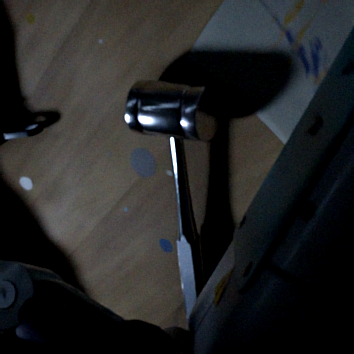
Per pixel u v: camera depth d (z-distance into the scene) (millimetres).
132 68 526
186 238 537
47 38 563
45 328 160
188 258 545
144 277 612
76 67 558
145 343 149
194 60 490
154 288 610
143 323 156
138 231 593
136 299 630
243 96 480
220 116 495
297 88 455
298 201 159
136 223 590
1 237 708
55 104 588
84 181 606
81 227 632
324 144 159
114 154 573
